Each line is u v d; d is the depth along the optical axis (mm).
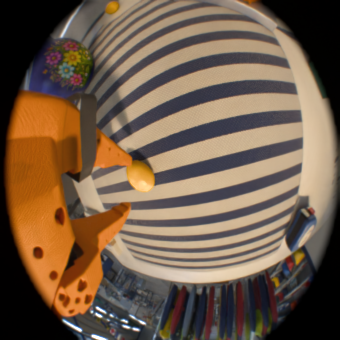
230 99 76
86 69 79
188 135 99
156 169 121
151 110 101
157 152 114
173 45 70
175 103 92
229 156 93
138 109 104
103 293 3063
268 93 57
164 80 87
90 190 196
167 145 108
